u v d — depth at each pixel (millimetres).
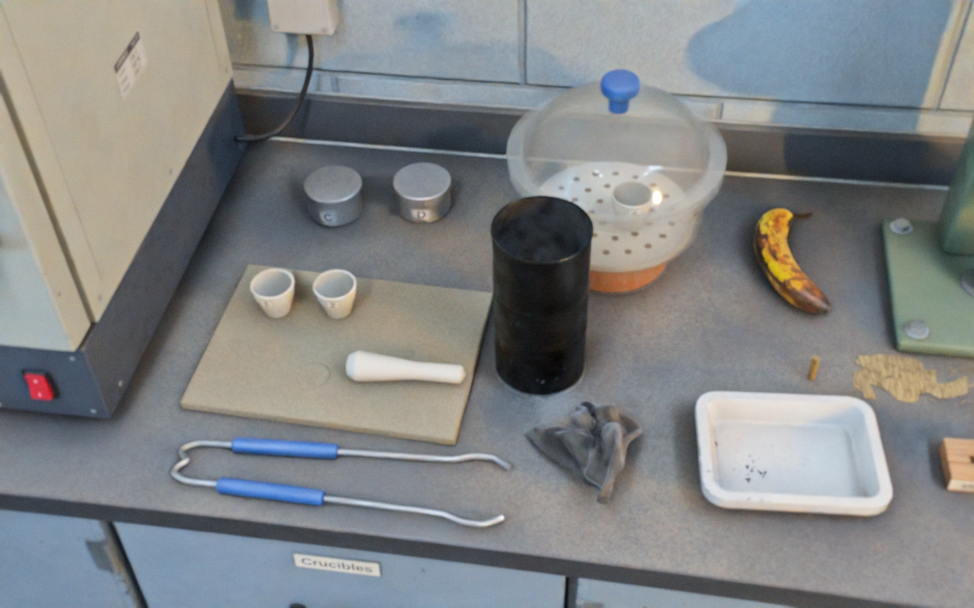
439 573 1200
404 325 1310
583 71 1456
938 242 1374
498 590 1204
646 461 1179
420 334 1299
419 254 1412
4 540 1286
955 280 1328
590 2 1388
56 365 1160
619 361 1278
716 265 1383
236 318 1326
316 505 1149
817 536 1112
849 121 1446
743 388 1245
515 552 1109
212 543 1229
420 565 1195
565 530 1123
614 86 1218
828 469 1163
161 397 1260
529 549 1109
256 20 1483
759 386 1246
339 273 1317
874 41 1367
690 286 1359
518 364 1213
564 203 1171
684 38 1402
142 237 1244
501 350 1223
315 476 1178
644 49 1420
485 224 1448
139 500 1164
